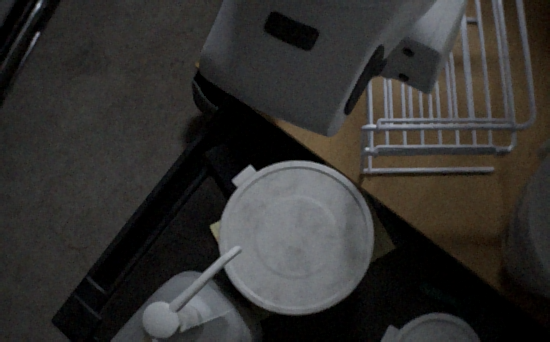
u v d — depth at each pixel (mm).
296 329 995
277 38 287
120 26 2025
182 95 1953
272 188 890
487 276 893
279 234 875
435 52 332
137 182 1913
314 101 284
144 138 1939
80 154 1951
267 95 288
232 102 1090
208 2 2009
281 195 887
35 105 2003
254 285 866
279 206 883
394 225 1003
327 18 280
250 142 1055
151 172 1915
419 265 994
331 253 863
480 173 924
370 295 993
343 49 280
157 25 2011
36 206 1933
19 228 1925
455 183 925
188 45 1985
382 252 997
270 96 288
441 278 986
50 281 1881
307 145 960
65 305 1033
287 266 865
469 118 723
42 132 1981
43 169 1955
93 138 1957
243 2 289
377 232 1004
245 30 289
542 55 949
